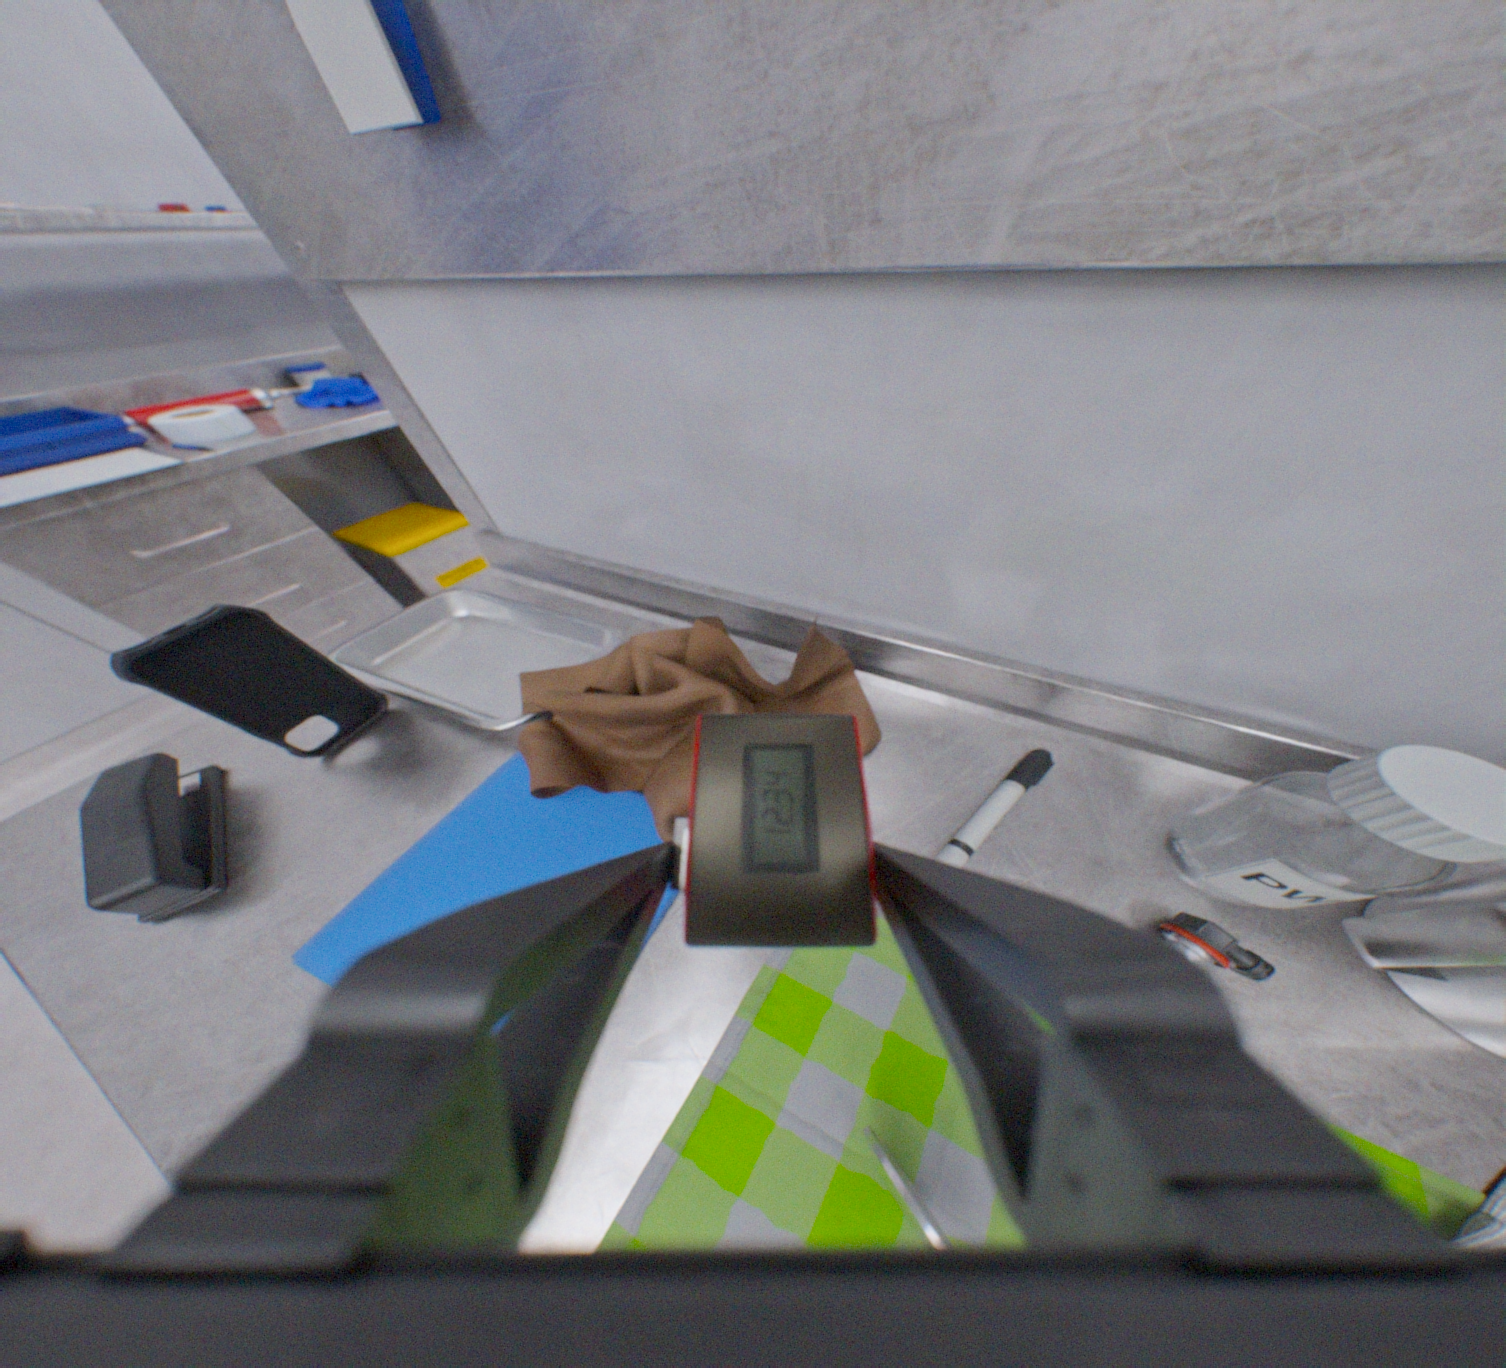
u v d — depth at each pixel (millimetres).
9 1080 861
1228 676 292
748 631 456
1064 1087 54
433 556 1520
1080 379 207
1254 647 270
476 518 538
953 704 394
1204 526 232
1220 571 245
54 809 349
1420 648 234
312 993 256
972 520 282
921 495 283
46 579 897
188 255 1192
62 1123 815
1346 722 282
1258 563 235
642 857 110
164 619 1051
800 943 99
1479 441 172
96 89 1007
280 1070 51
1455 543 197
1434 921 190
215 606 293
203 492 1016
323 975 257
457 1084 50
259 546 1130
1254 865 239
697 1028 239
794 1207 194
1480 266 144
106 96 1019
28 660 1261
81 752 1409
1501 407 164
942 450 256
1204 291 172
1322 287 160
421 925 69
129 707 1458
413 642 482
